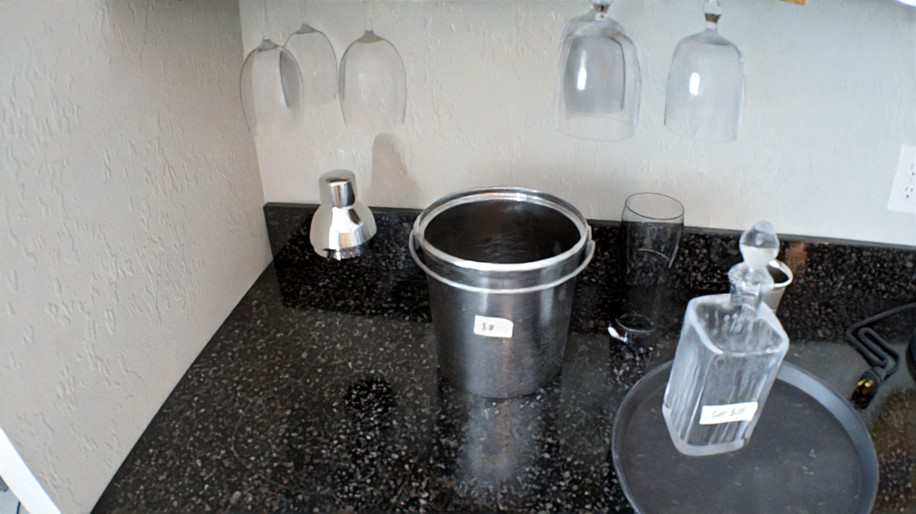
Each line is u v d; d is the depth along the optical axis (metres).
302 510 0.510
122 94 0.530
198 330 0.724
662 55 0.694
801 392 0.616
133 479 0.518
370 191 0.865
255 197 0.871
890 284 0.763
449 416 0.630
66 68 0.434
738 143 0.732
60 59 0.422
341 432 0.607
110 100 0.511
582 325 0.770
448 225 0.699
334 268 0.909
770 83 0.680
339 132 0.825
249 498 0.518
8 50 0.350
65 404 0.457
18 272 0.397
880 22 0.593
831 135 0.694
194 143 0.688
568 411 0.631
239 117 0.797
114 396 0.540
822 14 0.614
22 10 0.355
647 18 0.674
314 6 0.734
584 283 0.860
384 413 0.634
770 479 0.508
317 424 0.616
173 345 0.664
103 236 0.524
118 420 0.544
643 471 0.542
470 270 0.557
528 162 0.802
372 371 0.697
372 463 0.569
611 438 0.591
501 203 0.714
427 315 0.798
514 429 0.611
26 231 0.407
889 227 0.738
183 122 0.657
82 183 0.483
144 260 0.601
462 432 0.608
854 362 0.656
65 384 0.460
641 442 0.577
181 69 0.635
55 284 0.450
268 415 0.625
